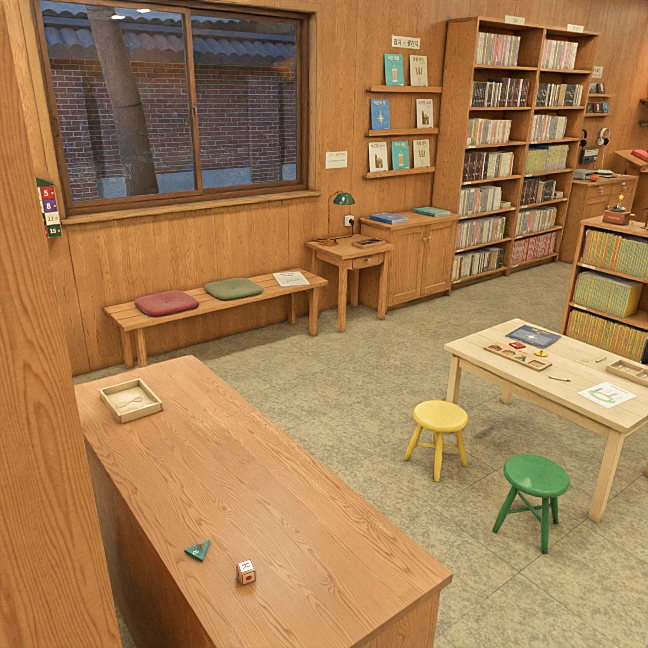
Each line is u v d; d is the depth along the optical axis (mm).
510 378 2582
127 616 1790
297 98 4032
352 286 4699
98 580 828
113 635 879
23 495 715
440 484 2648
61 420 713
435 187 4970
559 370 2623
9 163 588
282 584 1177
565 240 6069
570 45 5092
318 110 4019
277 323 4415
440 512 2473
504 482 2670
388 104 4383
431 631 1274
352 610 1121
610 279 3688
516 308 4808
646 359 3640
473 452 2886
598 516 2410
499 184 5449
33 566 756
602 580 2143
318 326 4373
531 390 2552
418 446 2927
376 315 4606
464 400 3368
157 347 3856
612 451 2288
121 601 1818
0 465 685
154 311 3373
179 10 3322
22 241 619
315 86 3948
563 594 2080
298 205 4188
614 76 6211
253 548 1268
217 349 3962
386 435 3015
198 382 1971
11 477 698
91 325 3524
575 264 3781
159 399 1803
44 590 778
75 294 3402
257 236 4057
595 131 6337
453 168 4764
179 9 3320
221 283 3878
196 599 1139
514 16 4939
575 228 5948
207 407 1819
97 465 1605
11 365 655
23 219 613
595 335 3811
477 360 2717
